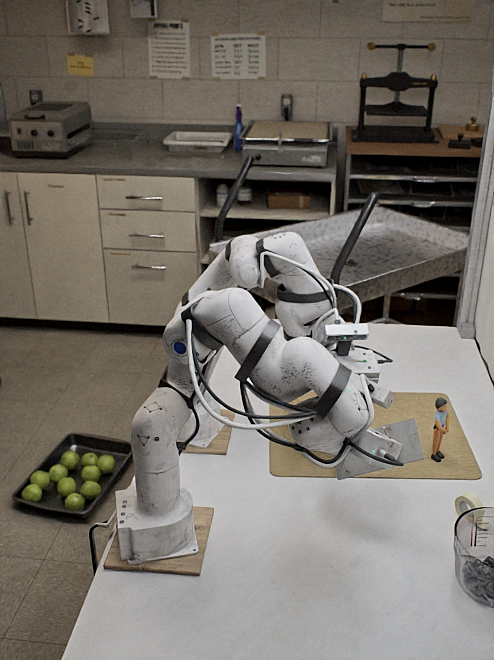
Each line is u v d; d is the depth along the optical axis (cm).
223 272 157.9
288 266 144.3
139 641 112.3
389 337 209.4
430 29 344.3
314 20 348.8
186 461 154.8
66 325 377.0
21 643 197.4
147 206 333.3
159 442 118.9
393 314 368.2
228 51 359.8
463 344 205.3
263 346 104.4
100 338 367.9
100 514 245.5
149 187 329.2
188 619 116.2
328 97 363.7
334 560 128.2
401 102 331.4
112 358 348.2
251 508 140.9
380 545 131.6
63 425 295.2
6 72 378.2
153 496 123.9
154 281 349.8
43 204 339.3
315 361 103.8
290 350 104.8
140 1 338.9
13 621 204.2
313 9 346.7
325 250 284.5
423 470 151.3
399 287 246.2
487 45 344.2
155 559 126.6
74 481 253.9
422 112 324.1
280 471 151.0
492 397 178.9
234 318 104.0
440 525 136.5
